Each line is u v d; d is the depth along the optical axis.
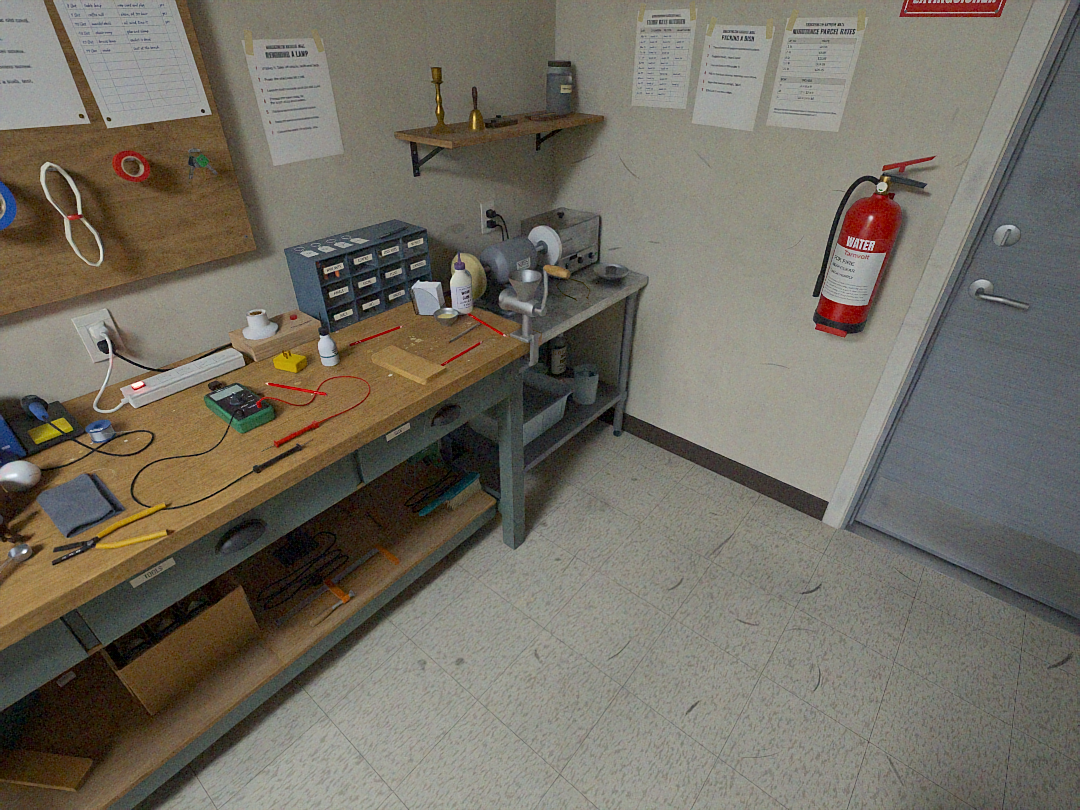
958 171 1.508
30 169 1.096
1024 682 1.690
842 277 1.650
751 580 1.992
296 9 1.381
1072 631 1.831
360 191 1.694
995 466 1.826
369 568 1.750
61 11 1.050
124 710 1.382
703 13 1.735
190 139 1.283
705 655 1.752
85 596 0.889
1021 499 1.819
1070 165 1.421
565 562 2.051
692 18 1.759
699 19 1.749
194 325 1.465
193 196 1.329
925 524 2.055
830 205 1.739
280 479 1.096
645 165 2.071
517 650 1.760
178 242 1.340
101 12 1.093
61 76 1.082
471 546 2.109
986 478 1.859
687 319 2.239
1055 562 1.834
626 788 1.444
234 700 1.405
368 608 1.686
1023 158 1.470
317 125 1.522
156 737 1.331
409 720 1.580
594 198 2.273
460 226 2.057
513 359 1.548
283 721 1.574
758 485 2.351
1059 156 1.426
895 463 2.030
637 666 1.720
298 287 1.600
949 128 1.482
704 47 1.773
